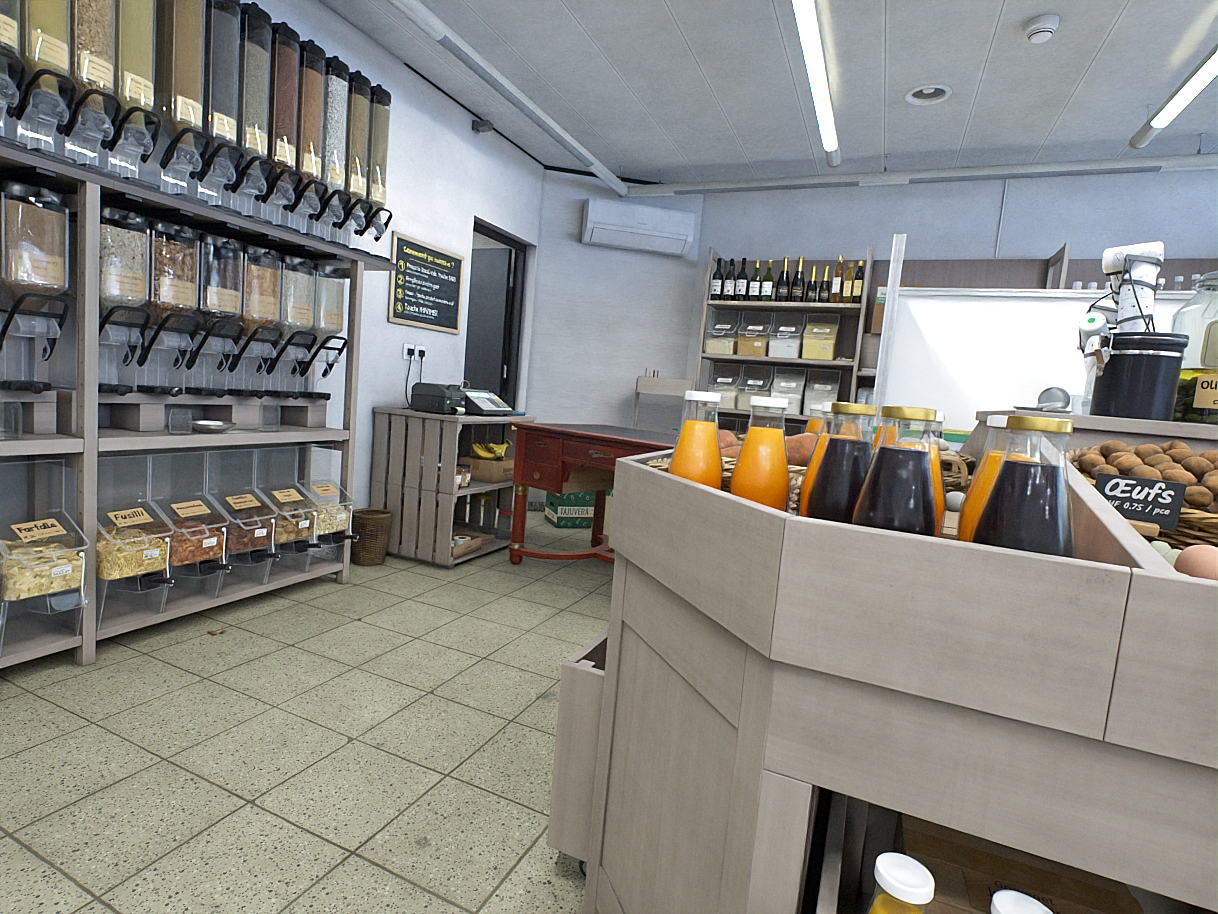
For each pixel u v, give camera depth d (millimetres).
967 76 2903
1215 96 2892
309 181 2452
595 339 4791
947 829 815
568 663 1198
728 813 735
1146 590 521
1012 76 2871
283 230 2358
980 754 587
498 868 1265
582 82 3274
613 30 2777
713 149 4005
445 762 1597
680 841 834
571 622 2620
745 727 703
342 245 2621
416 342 3564
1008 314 3609
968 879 727
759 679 683
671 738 870
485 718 1821
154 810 1343
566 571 3337
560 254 4670
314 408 2759
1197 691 511
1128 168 3365
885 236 4333
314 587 2773
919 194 4236
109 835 1264
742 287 4334
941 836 800
